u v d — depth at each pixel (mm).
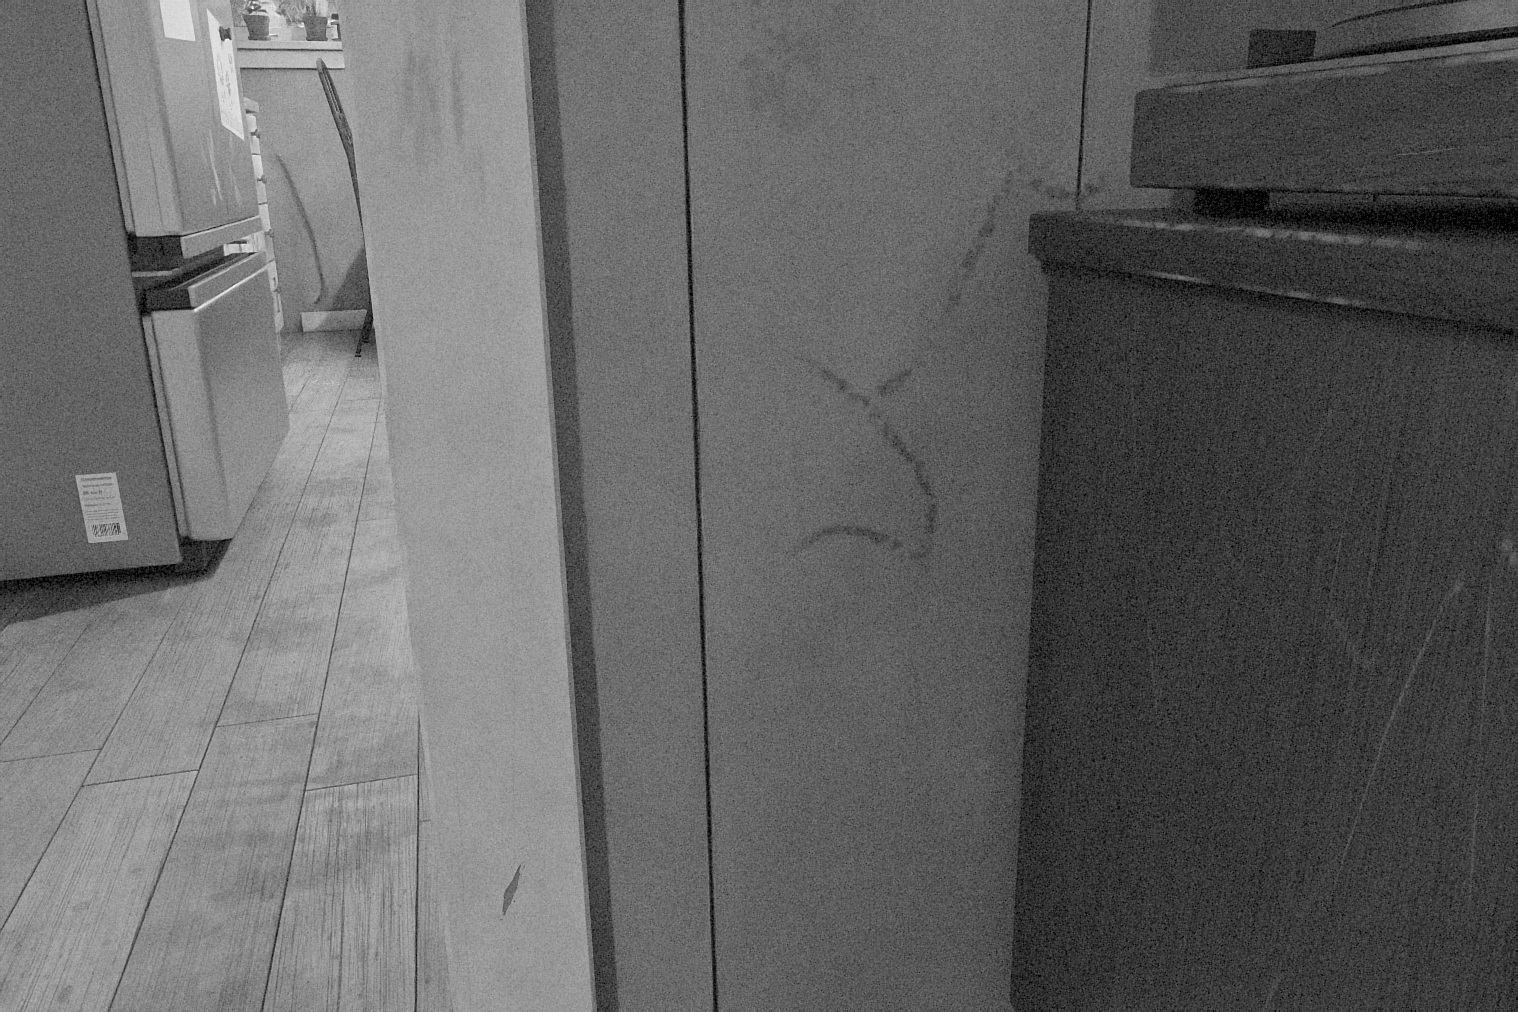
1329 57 485
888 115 590
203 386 1910
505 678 597
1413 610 404
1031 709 690
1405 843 418
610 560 614
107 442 1892
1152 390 541
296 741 1418
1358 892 443
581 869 641
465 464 561
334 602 1871
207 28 2216
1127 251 524
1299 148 456
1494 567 371
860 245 605
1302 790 468
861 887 721
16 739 1433
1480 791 384
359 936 1056
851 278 608
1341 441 429
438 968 1012
